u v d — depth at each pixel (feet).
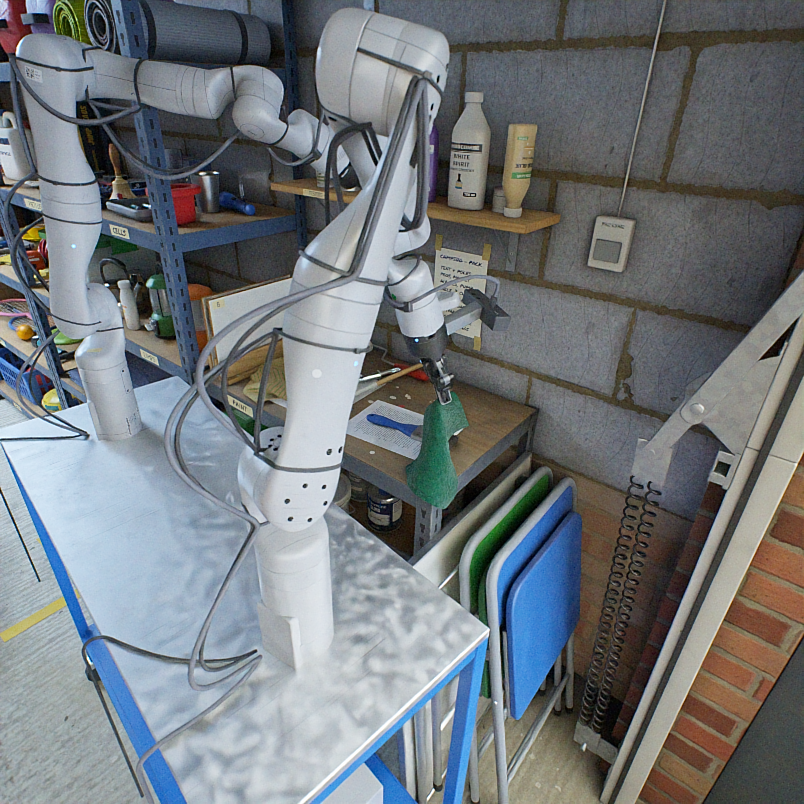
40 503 3.263
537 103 3.503
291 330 1.729
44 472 3.526
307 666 2.375
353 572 2.850
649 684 3.723
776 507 2.773
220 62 4.402
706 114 2.966
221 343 4.495
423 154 1.549
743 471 2.803
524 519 4.025
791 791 3.649
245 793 1.939
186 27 4.011
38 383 9.234
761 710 3.564
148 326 5.304
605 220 3.425
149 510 3.232
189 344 4.674
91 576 2.785
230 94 2.870
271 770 2.007
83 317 3.356
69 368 7.519
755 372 2.603
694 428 3.642
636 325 3.631
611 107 3.244
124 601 2.654
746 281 3.139
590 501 4.388
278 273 5.834
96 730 4.926
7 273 7.162
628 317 3.645
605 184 3.425
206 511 3.236
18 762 4.677
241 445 3.850
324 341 1.701
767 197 2.933
